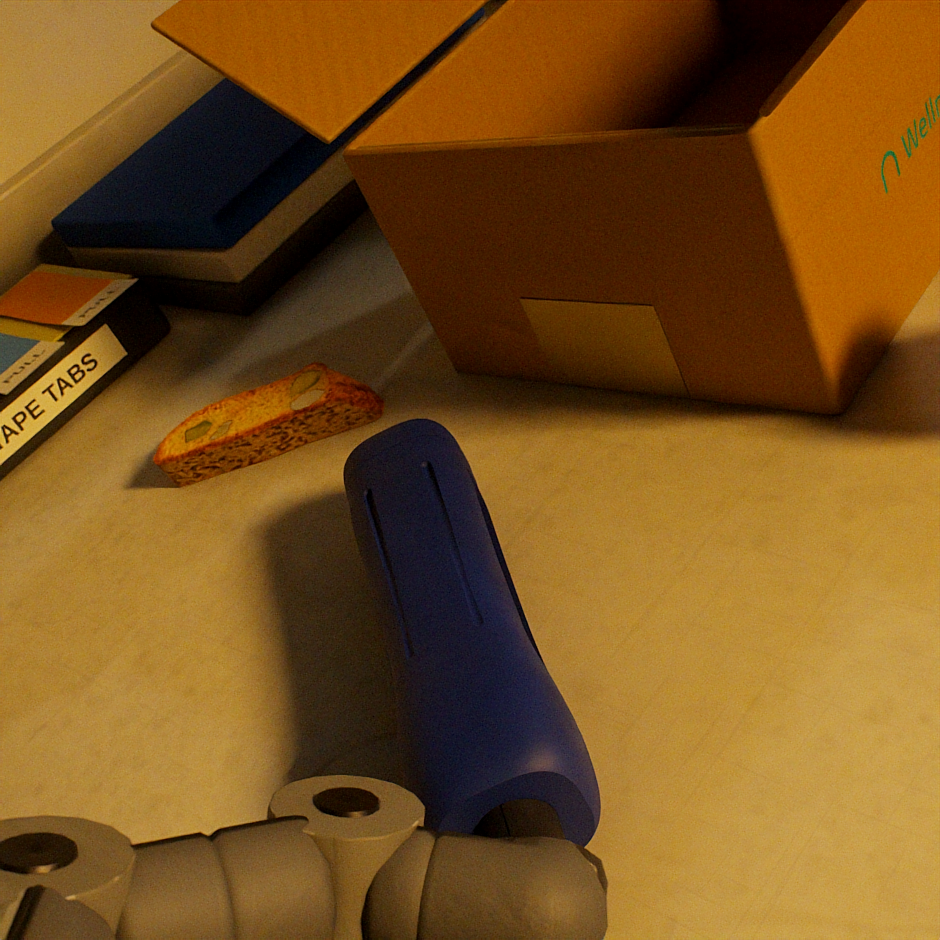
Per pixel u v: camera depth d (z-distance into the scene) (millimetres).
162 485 449
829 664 272
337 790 125
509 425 388
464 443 391
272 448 429
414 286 402
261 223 516
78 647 395
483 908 114
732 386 345
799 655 277
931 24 333
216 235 503
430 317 409
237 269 512
